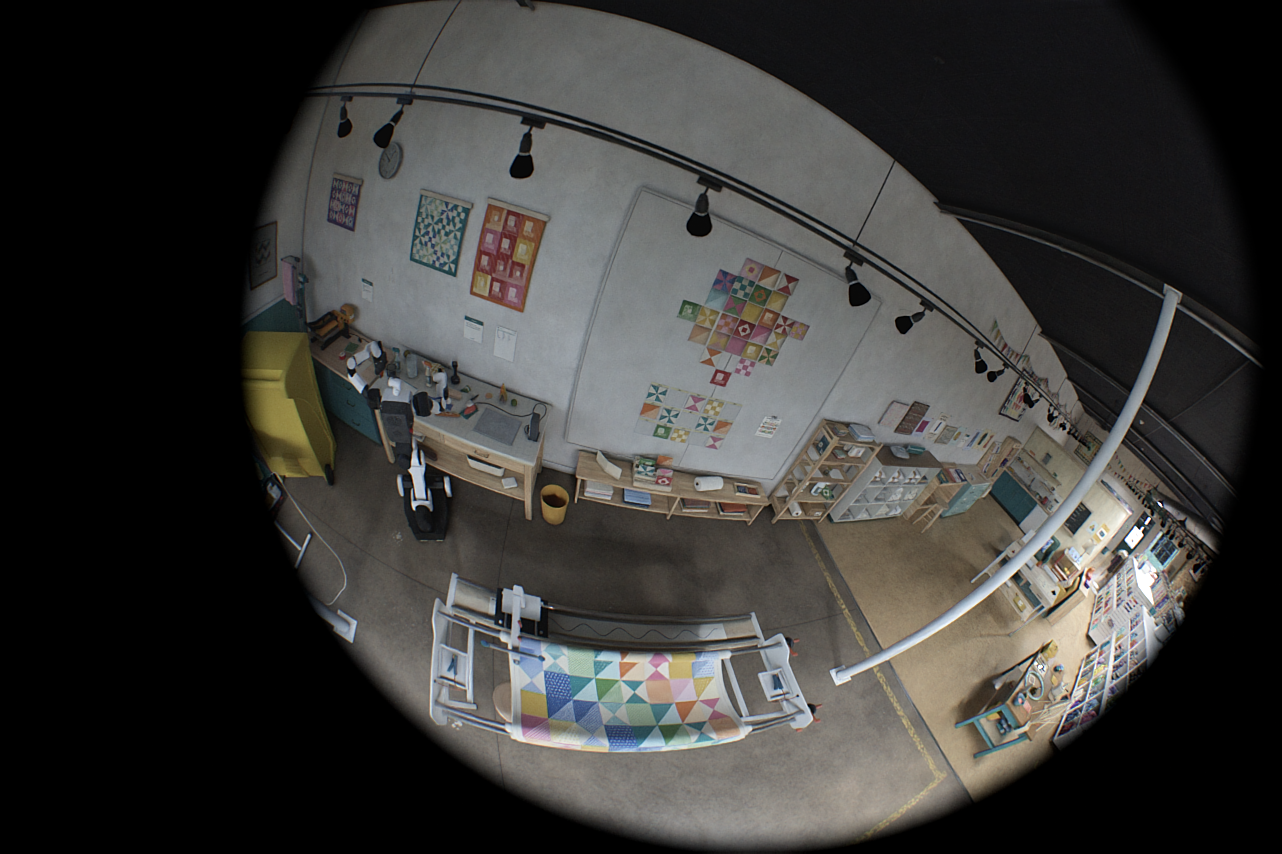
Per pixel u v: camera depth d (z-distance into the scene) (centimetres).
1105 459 99.9
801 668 192.8
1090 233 127.5
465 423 184.1
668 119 197.6
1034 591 252.0
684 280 251.0
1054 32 34.7
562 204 202.0
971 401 465.5
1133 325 153.0
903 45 100.7
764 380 313.1
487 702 53.3
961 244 319.4
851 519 427.7
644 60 169.4
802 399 337.4
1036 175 129.6
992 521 580.8
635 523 291.7
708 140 213.0
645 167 209.6
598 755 58.6
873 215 275.6
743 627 165.5
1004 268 339.6
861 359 344.4
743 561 304.9
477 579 141.0
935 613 289.2
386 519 111.9
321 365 97.3
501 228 190.9
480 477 206.0
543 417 244.7
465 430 179.1
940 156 197.2
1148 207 59.1
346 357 126.0
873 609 284.8
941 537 467.0
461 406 193.7
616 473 279.7
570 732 46.3
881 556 382.1
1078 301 232.7
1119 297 148.3
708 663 121.8
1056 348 497.5
